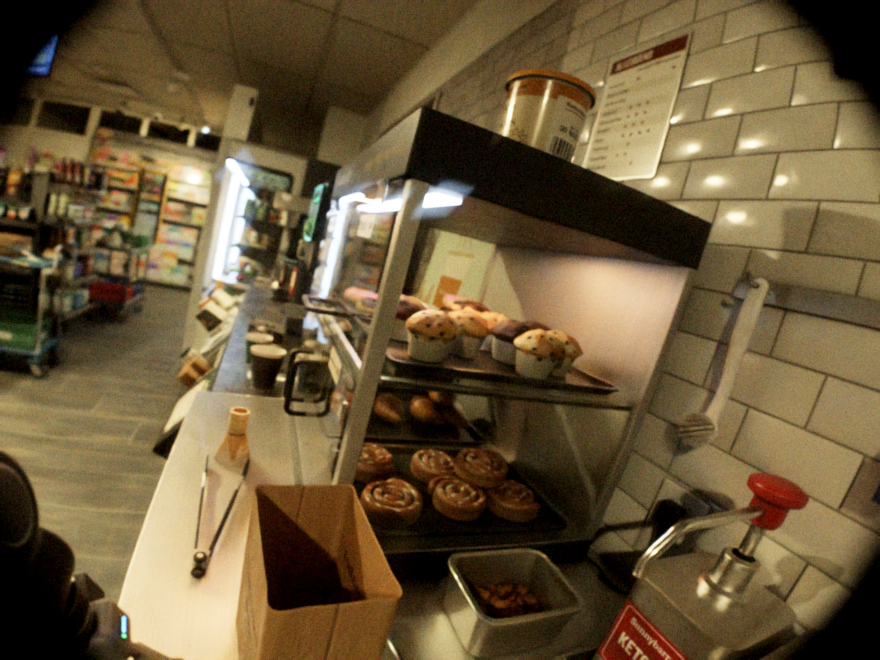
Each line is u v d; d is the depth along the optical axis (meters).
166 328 4.366
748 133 0.595
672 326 0.608
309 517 0.436
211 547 0.503
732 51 0.626
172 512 0.573
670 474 0.637
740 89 0.611
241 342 1.464
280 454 0.812
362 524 0.402
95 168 3.318
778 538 0.472
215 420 0.877
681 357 0.653
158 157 5.948
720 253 0.618
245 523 0.596
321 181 3.192
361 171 0.655
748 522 0.512
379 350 0.462
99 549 1.444
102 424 2.289
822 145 0.492
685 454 0.616
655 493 0.648
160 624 0.396
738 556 0.374
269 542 0.424
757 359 0.544
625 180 0.826
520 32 1.347
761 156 0.574
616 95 0.876
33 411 2.179
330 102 3.749
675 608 0.358
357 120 3.963
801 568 0.437
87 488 1.747
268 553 0.427
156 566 0.471
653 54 0.788
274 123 4.994
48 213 3.047
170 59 3.147
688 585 0.383
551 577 0.546
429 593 0.549
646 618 0.383
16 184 2.941
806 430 0.475
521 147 0.456
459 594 0.492
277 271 2.800
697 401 0.615
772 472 0.499
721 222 0.623
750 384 0.547
